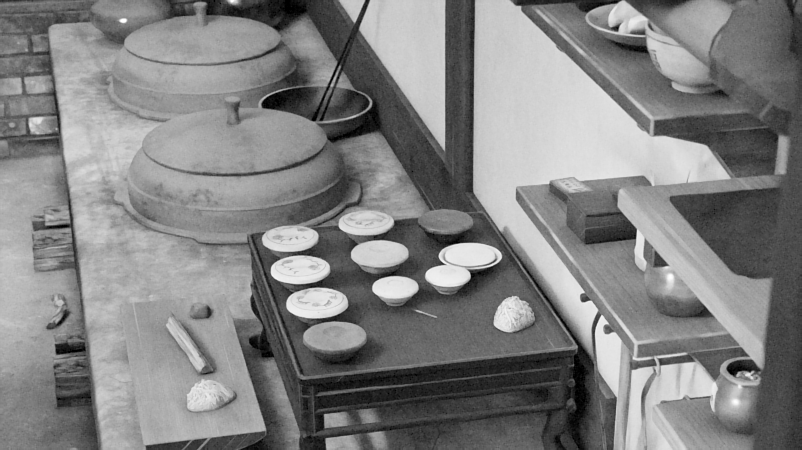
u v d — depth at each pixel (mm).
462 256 2913
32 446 3688
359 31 4433
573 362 2666
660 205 1720
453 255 2917
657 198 1737
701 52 1231
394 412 2948
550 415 2718
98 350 3153
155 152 3675
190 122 3781
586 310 2755
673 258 1625
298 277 2790
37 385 3938
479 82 3261
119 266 3491
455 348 2654
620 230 2177
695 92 1854
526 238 3064
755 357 1455
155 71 4301
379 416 2935
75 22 5100
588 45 2012
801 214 678
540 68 2843
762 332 1461
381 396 2605
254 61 4345
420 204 3807
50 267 4502
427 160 3727
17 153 5266
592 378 2712
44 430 3750
